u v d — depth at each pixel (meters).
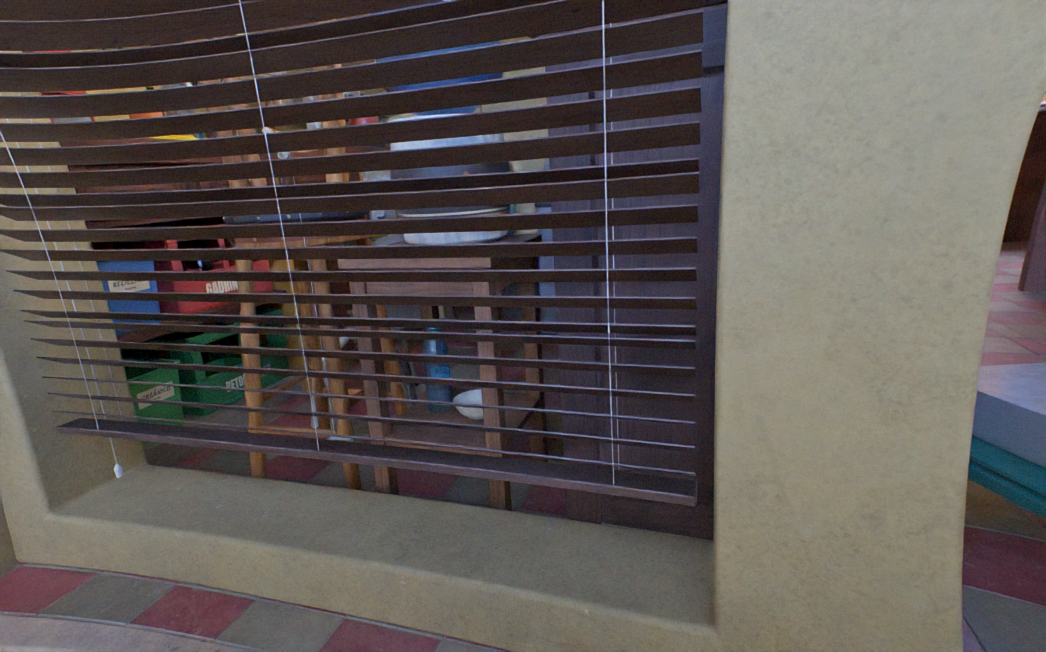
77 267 1.350
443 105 0.860
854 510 0.741
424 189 0.897
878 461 0.717
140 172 1.052
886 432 0.705
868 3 0.611
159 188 1.664
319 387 1.702
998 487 1.172
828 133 0.647
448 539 1.099
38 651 1.138
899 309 0.668
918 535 0.725
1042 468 1.186
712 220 0.919
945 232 0.637
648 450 1.055
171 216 1.093
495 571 1.004
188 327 1.116
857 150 0.642
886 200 0.645
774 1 0.634
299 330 1.014
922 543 0.726
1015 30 0.589
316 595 1.115
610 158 0.951
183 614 1.156
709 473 1.028
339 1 0.857
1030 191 4.126
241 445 1.133
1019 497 1.141
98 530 1.280
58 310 1.318
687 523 1.064
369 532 1.141
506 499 1.240
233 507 1.273
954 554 0.719
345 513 1.212
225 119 0.974
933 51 0.605
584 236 0.991
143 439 1.220
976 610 1.059
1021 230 4.186
